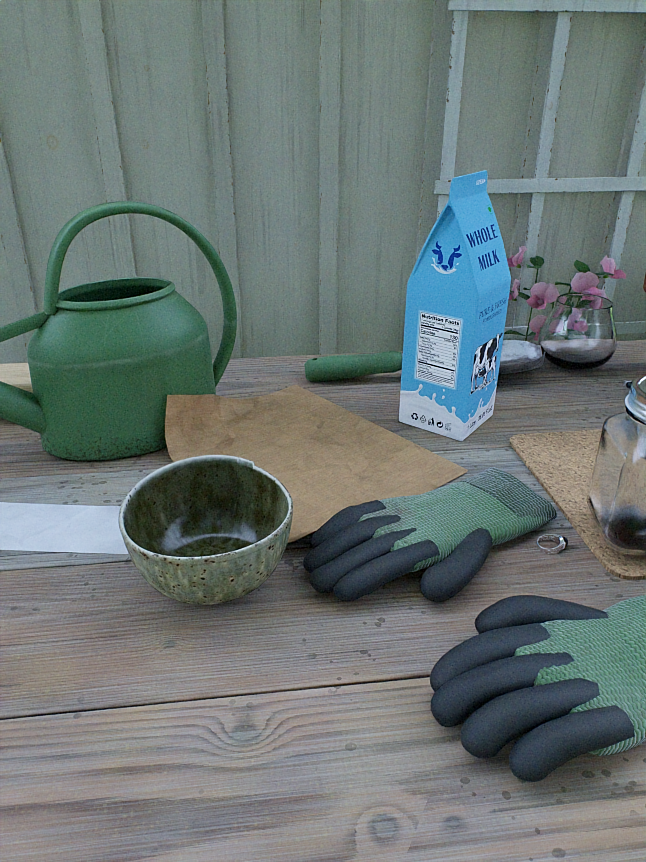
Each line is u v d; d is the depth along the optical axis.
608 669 0.407
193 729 0.400
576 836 0.343
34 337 0.642
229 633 0.469
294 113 1.518
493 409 0.766
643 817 0.352
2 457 0.685
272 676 0.435
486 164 1.622
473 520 0.550
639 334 1.892
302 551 0.550
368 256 1.692
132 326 0.641
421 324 0.689
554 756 0.355
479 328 0.663
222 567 0.444
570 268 1.774
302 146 1.553
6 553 0.547
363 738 0.394
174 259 1.637
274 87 1.488
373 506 0.557
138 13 1.393
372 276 1.718
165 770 0.376
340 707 0.414
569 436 0.718
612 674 0.404
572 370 0.889
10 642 0.461
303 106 1.514
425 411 0.728
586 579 0.519
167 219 0.658
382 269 1.713
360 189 1.613
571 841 0.341
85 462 0.676
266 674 0.436
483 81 1.535
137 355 0.643
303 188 1.596
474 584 0.514
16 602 0.496
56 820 0.351
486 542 0.525
